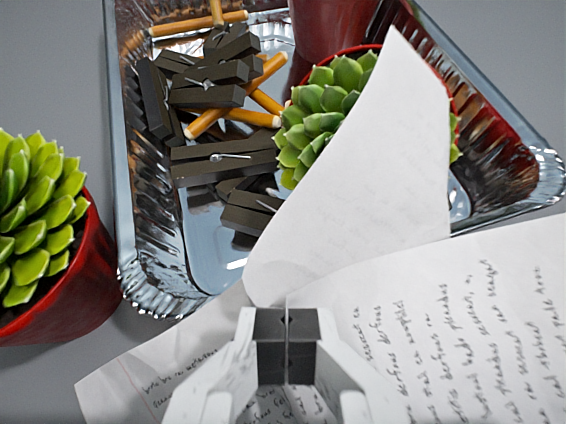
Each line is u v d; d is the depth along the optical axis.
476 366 0.105
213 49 0.259
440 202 0.116
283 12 0.336
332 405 0.086
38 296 0.121
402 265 0.116
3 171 0.132
